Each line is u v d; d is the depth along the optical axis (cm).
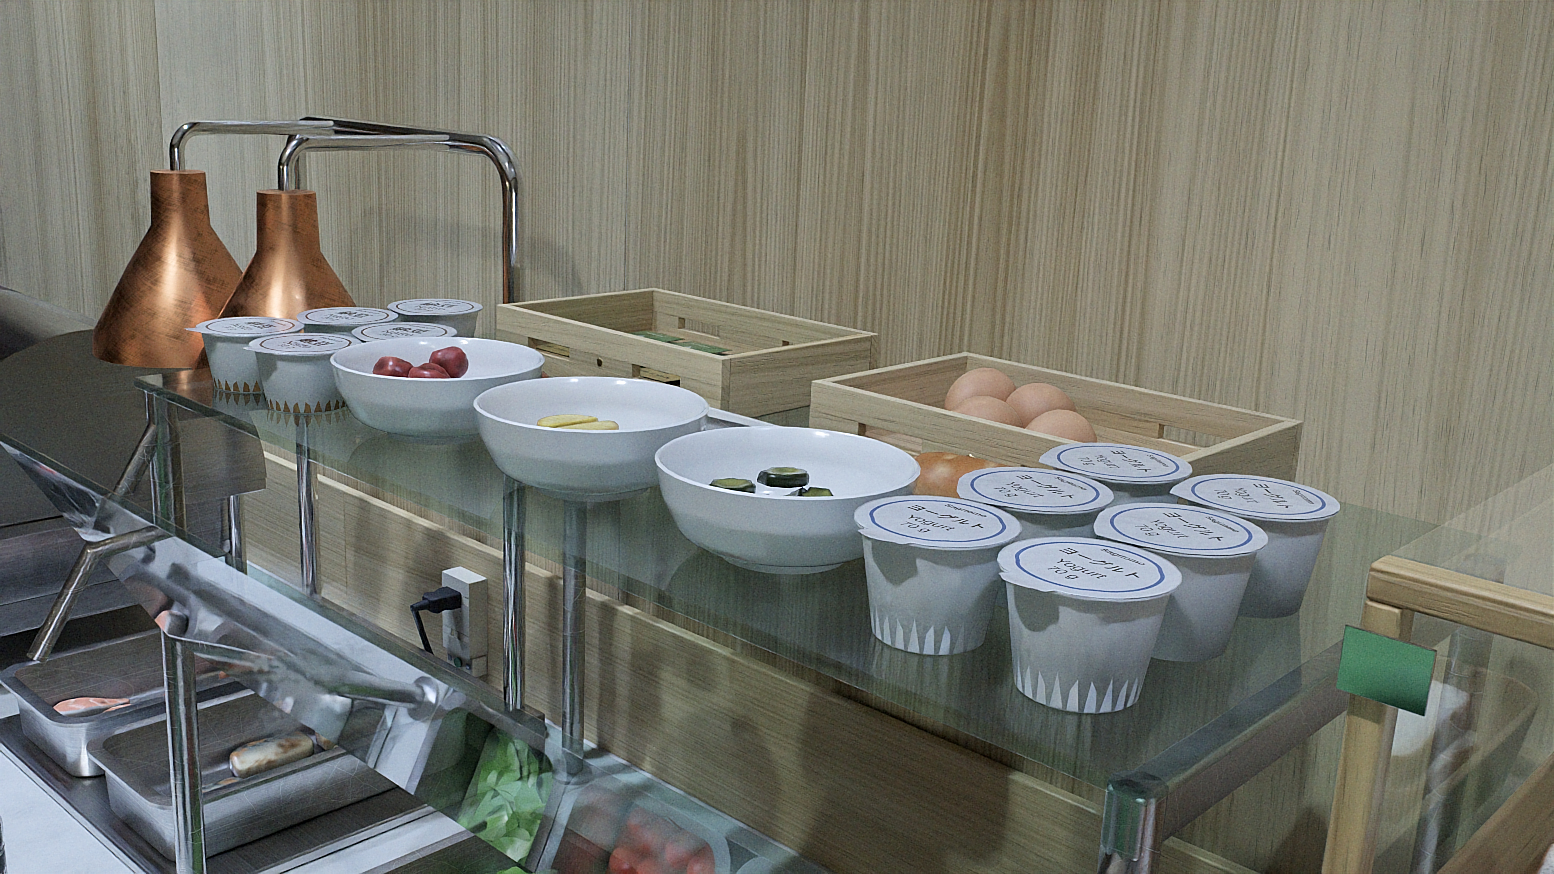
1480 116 84.0
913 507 63.9
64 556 154.7
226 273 136.5
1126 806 51.9
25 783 135.6
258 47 177.0
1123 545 60.1
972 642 61.6
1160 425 93.0
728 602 134.5
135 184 206.1
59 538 153.8
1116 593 54.5
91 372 150.4
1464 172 85.1
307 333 99.9
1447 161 85.6
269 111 177.5
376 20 158.9
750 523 66.4
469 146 130.8
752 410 100.0
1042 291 106.1
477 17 146.6
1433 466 88.9
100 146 212.1
